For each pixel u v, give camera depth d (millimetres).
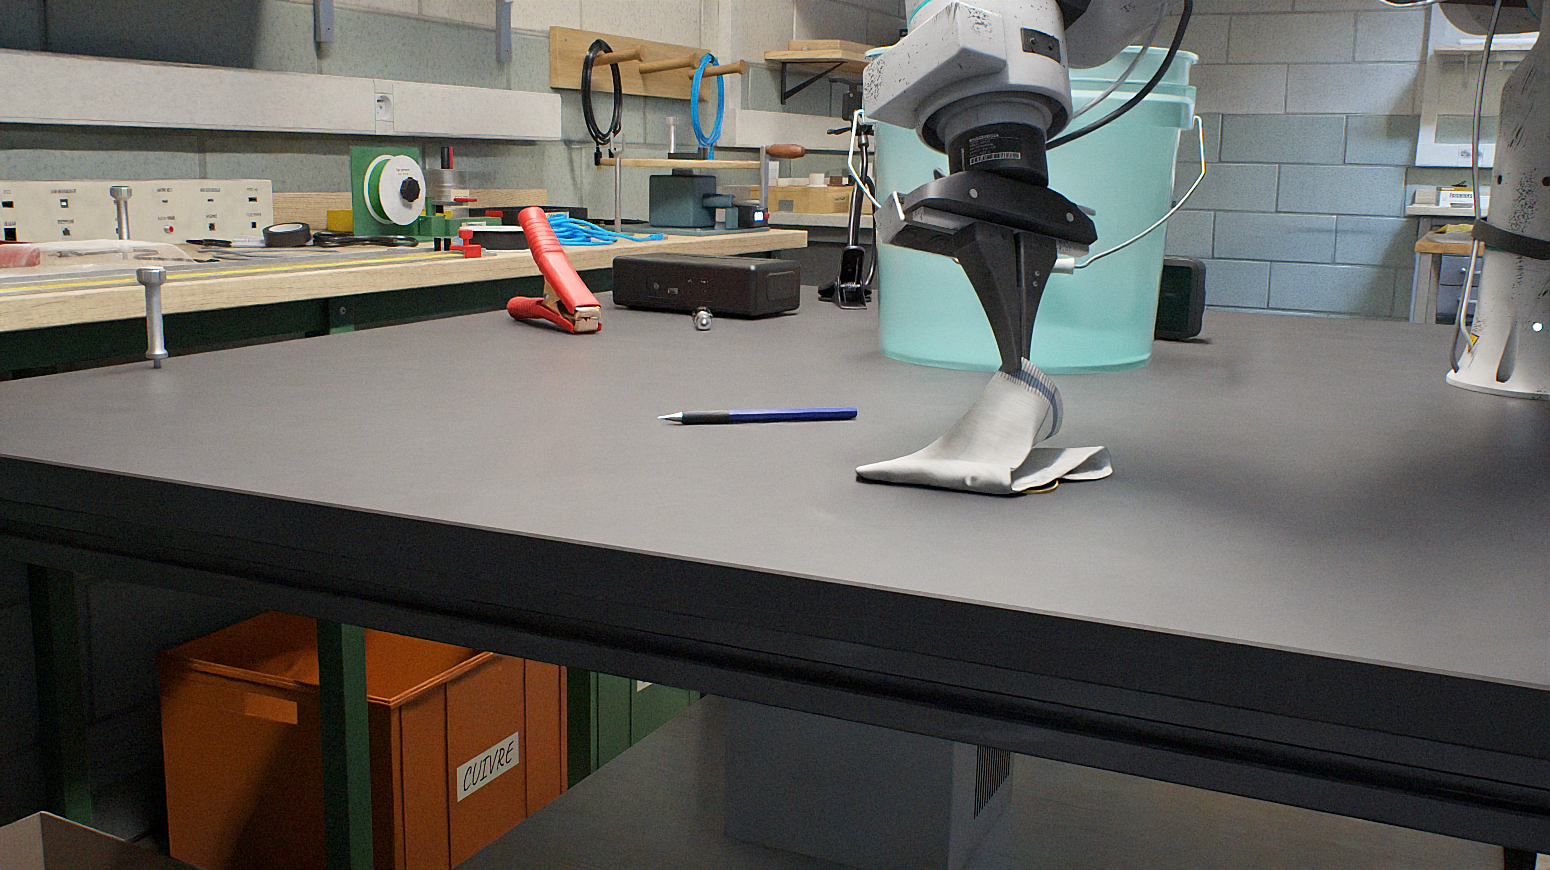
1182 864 1708
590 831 1758
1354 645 578
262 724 1969
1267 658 578
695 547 701
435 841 1991
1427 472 913
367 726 1785
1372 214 6191
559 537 714
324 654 1745
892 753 1638
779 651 682
